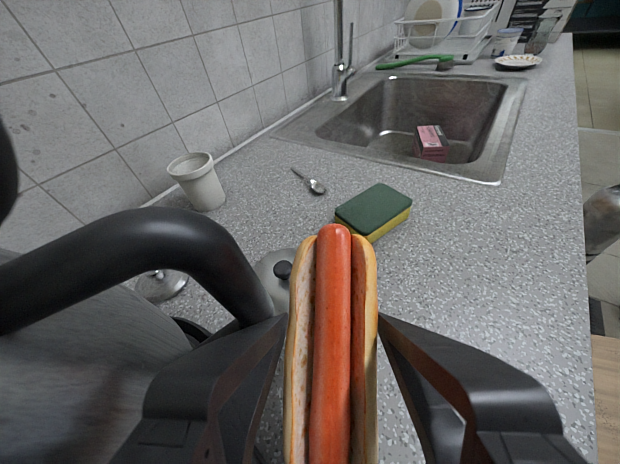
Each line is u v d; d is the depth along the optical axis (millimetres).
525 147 401
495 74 659
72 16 271
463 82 662
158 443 57
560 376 184
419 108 763
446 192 346
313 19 572
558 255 255
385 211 289
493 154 394
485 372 63
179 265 85
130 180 378
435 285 248
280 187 405
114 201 370
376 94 738
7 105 257
